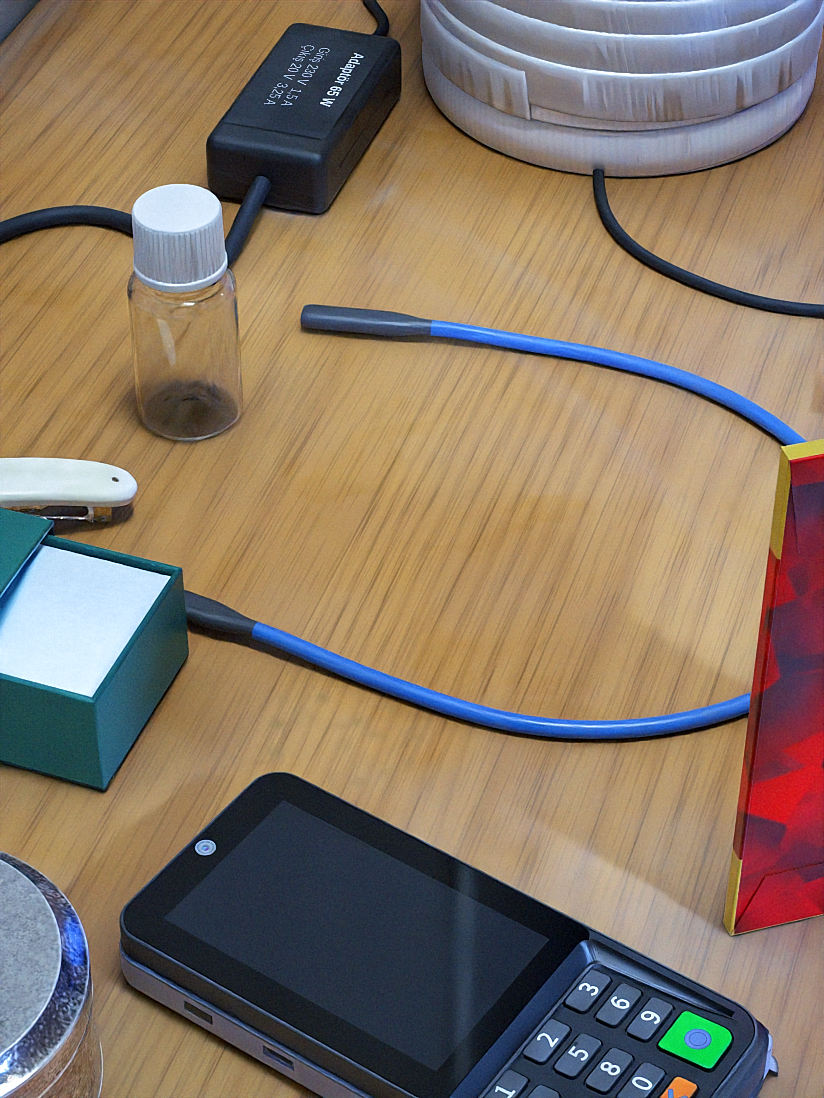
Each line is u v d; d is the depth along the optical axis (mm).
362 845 690
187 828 723
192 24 1065
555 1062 639
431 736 751
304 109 962
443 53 988
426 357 890
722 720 753
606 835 721
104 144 994
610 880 709
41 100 1019
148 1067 660
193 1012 665
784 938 693
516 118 973
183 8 1075
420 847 689
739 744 748
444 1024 644
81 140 997
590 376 882
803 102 1001
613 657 776
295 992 652
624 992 655
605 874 710
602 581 802
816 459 586
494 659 776
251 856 687
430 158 987
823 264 933
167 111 1013
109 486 815
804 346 895
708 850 717
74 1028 620
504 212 959
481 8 953
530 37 946
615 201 964
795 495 592
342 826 695
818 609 620
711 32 938
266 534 819
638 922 697
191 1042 666
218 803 731
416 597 797
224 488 837
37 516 820
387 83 995
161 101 1018
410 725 754
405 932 667
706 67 948
